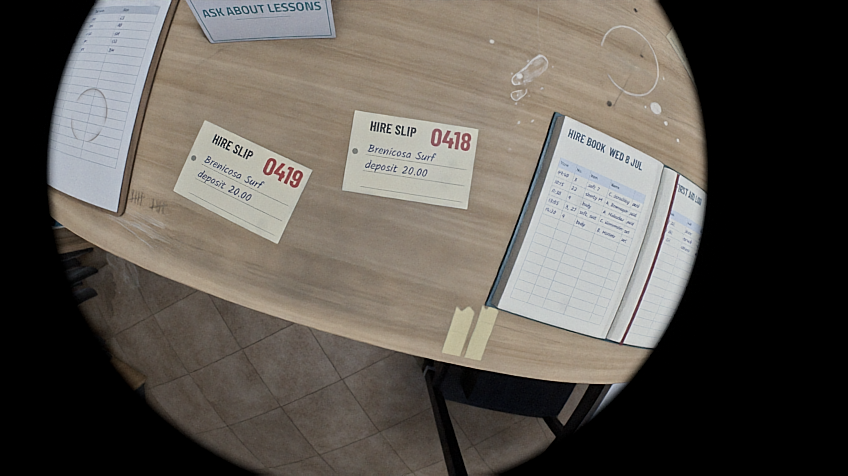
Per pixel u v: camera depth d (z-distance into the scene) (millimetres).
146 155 293
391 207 291
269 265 289
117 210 288
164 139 294
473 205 291
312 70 296
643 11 299
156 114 295
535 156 292
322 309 287
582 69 296
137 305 1192
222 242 290
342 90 295
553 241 276
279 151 293
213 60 297
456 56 296
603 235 276
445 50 297
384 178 291
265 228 290
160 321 1190
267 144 293
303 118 294
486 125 294
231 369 1182
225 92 295
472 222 290
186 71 296
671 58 297
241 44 297
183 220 291
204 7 255
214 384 1179
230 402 1176
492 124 294
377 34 297
